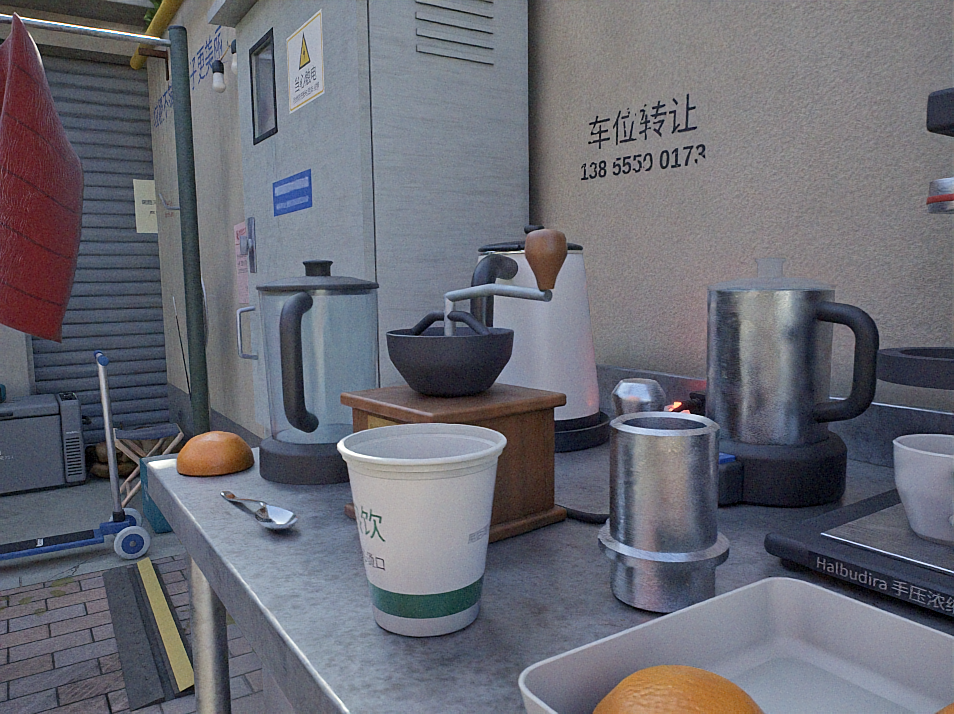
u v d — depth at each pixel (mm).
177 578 2438
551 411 542
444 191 1065
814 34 762
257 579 452
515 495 526
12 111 2280
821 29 755
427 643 370
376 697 323
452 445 429
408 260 1044
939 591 381
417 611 370
